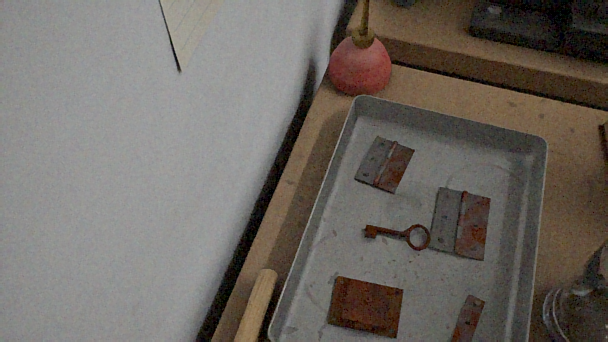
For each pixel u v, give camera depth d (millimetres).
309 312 488
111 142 280
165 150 342
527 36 674
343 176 569
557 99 729
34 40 209
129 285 342
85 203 271
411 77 649
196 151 391
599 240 527
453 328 479
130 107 289
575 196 555
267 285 478
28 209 231
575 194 556
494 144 580
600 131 601
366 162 574
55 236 254
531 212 526
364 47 601
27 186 226
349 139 590
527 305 460
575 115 614
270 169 608
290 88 601
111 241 306
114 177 291
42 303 258
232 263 558
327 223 538
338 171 568
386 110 592
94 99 256
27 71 209
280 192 561
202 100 377
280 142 621
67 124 241
